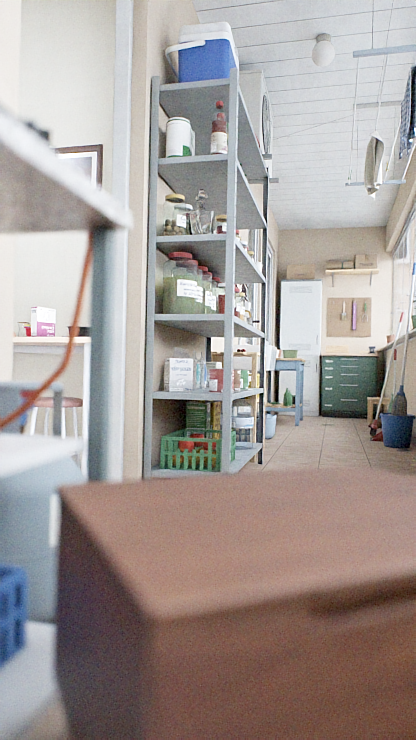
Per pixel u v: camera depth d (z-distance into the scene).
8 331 1.467
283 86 4.125
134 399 2.465
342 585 0.397
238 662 0.366
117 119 2.457
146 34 2.472
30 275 3.078
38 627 0.906
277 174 5.952
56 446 0.783
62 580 0.650
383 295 7.916
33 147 0.607
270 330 7.773
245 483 0.732
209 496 0.651
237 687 0.366
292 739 0.383
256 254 6.323
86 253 0.957
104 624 0.454
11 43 1.455
